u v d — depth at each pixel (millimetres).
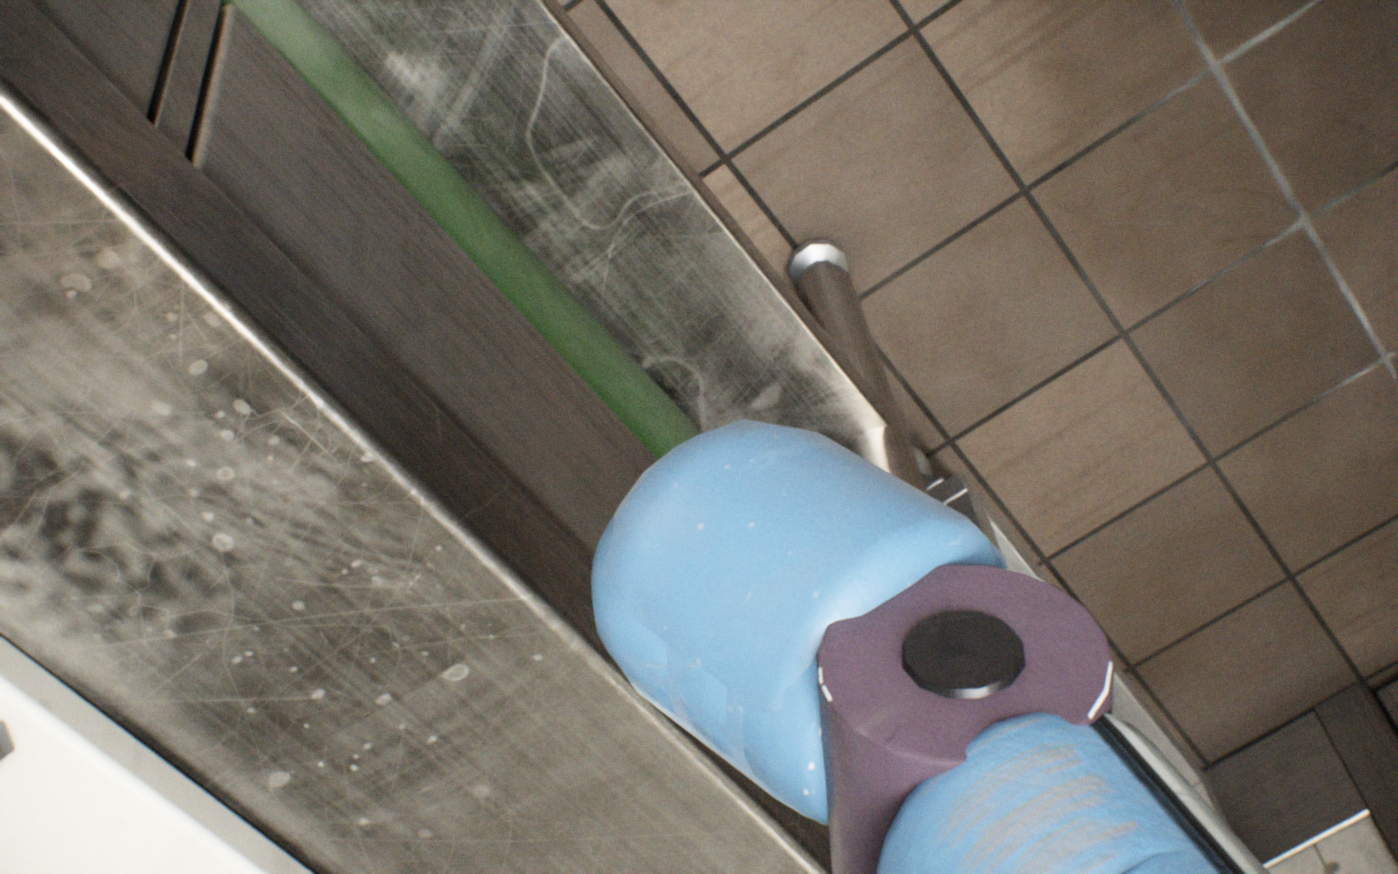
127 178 373
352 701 445
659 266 1048
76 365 385
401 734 452
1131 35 1257
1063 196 1321
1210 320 1395
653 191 1021
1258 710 1631
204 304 381
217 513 410
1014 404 1417
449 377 498
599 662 448
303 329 405
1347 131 1318
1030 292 1362
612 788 471
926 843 97
